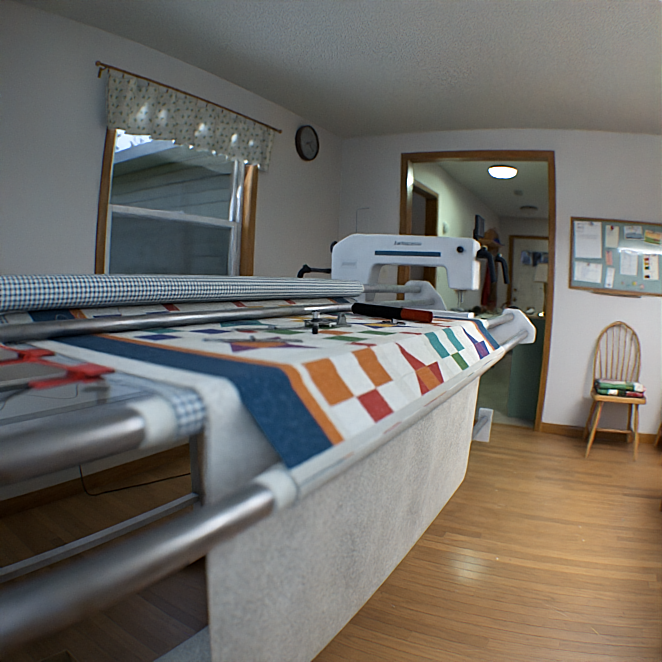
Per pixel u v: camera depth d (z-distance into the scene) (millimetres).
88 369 568
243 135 2921
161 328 1087
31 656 950
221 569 572
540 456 3007
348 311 1920
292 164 3591
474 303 6921
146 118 2246
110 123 2100
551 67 2247
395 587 1610
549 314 3467
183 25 2010
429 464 1343
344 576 943
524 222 8126
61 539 1671
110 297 1015
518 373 3963
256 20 2019
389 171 4036
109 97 2038
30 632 236
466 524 2110
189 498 1865
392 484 1096
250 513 471
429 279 5115
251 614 635
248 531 615
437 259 2348
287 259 3663
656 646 1033
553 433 3498
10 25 1452
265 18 2002
